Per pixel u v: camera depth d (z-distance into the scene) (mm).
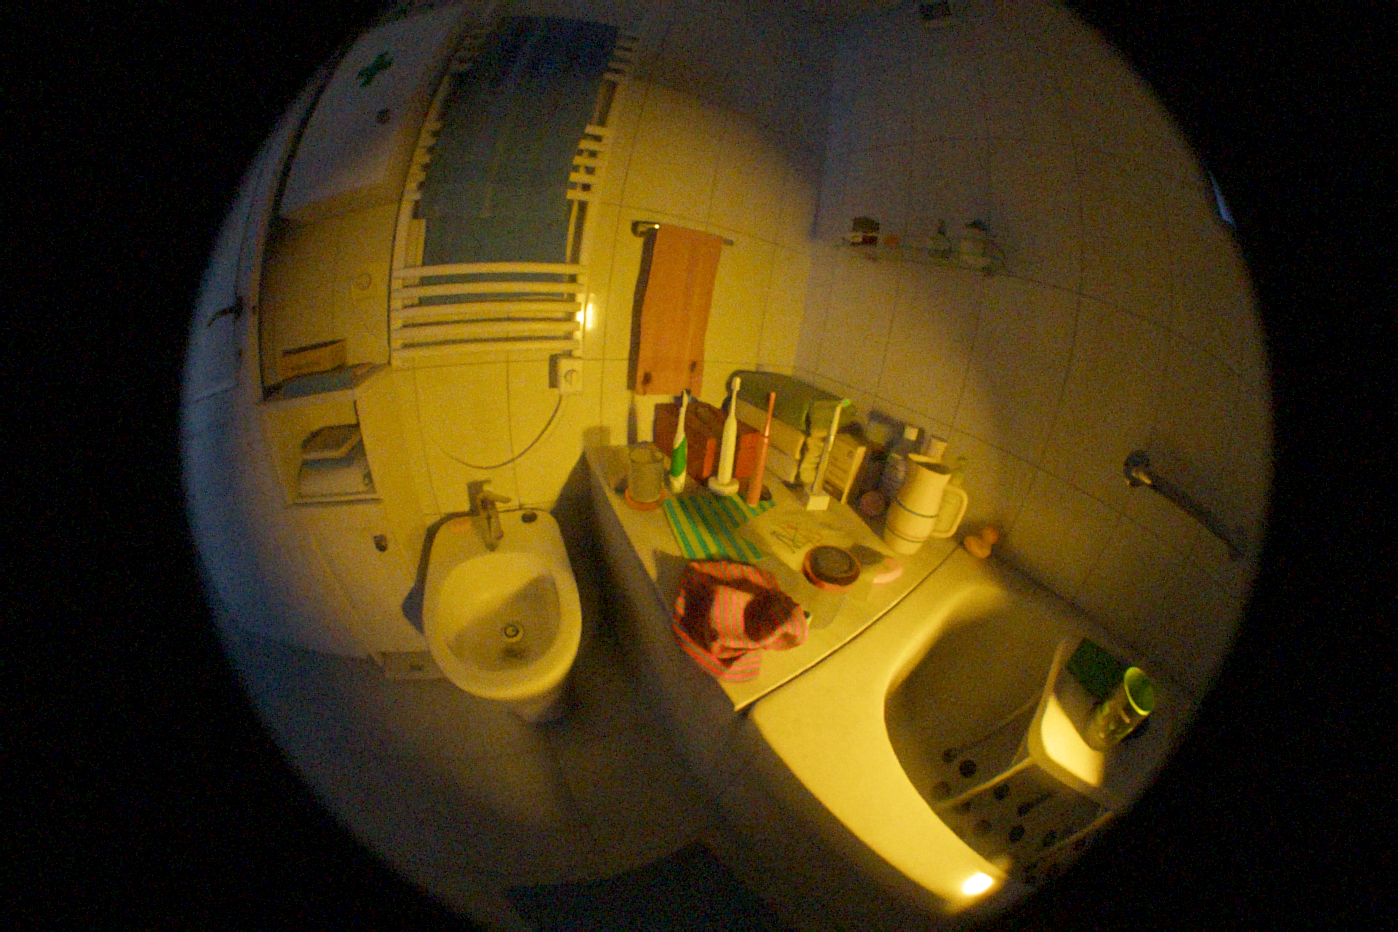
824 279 1028
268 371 243
